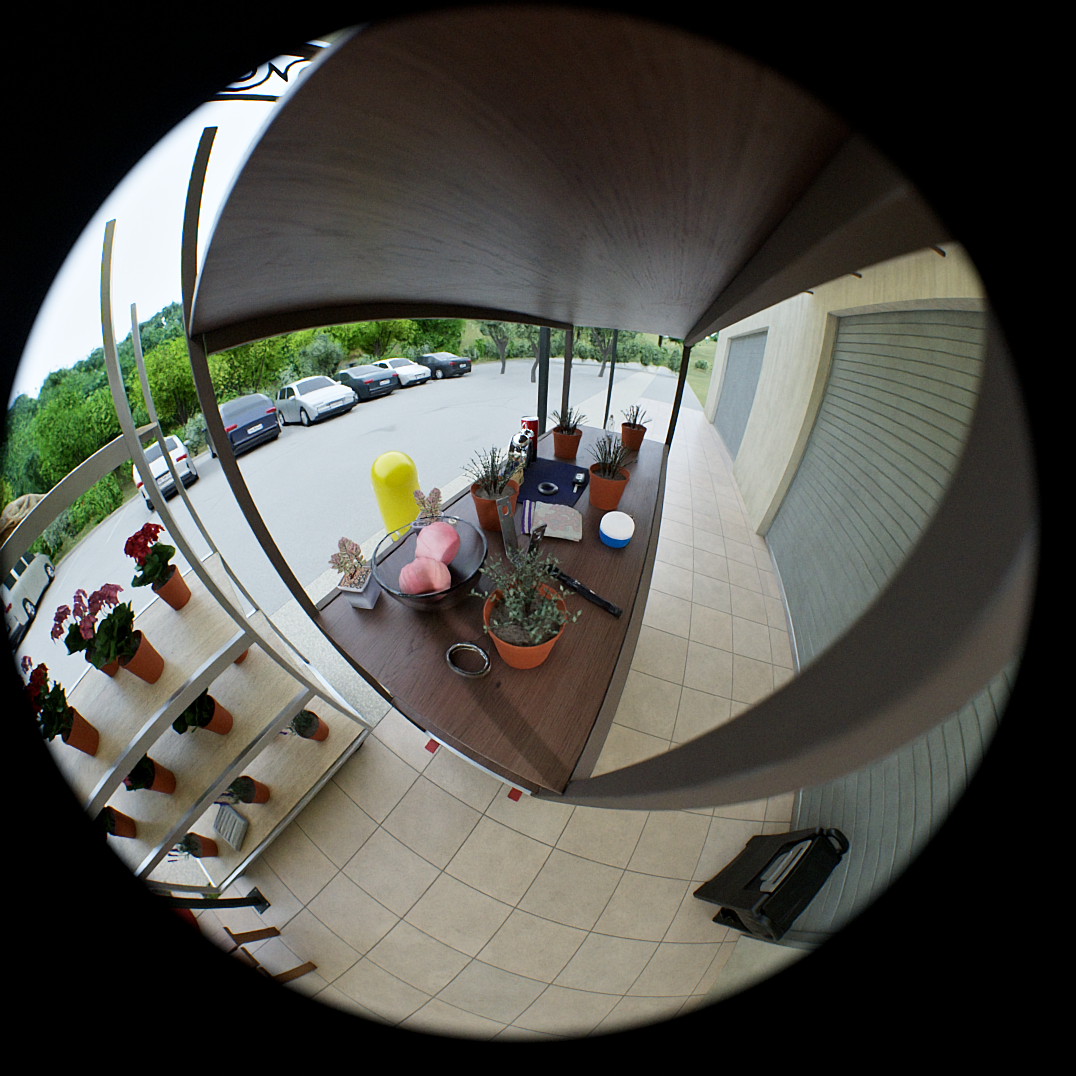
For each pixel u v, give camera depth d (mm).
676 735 1022
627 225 105
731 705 1088
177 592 429
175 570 454
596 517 694
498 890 482
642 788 83
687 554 2128
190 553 308
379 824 672
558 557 576
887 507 673
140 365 246
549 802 828
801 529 1596
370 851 551
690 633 1518
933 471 339
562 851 634
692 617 1617
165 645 334
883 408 676
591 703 332
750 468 2836
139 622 339
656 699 1202
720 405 5446
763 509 2256
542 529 472
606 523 581
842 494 1119
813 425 1543
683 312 354
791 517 1798
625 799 97
